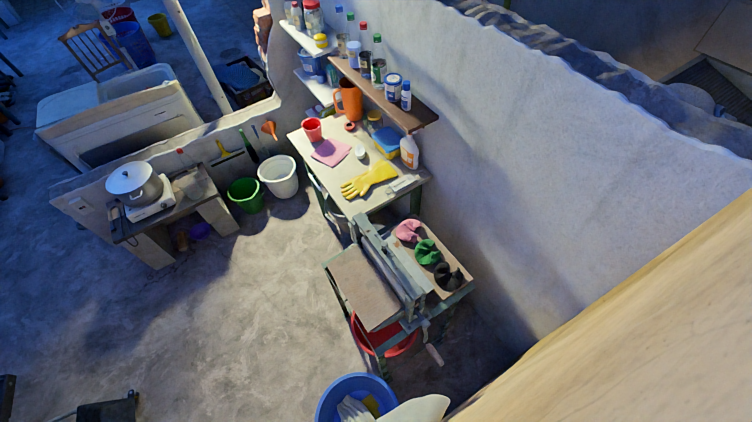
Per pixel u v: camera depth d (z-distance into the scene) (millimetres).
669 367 156
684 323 197
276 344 1921
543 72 838
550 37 870
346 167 1661
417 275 1308
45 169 2881
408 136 1499
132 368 1873
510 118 1010
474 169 1300
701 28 2009
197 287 2154
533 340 1554
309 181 2658
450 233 1769
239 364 1864
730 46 1926
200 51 2028
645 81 752
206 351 1913
